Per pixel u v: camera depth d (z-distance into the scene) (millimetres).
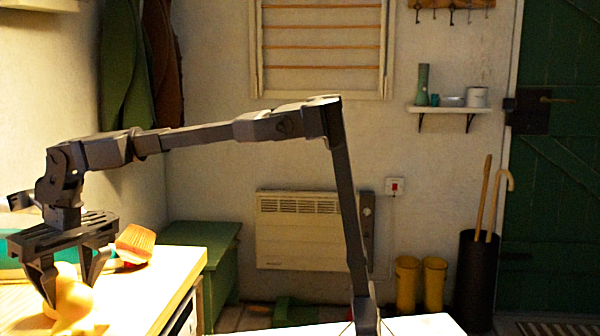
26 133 1435
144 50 1831
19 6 1307
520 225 2457
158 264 982
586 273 2479
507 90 2298
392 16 2248
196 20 2360
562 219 2429
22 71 1411
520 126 2301
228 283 2399
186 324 1006
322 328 921
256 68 2374
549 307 2539
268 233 2458
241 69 2392
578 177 2356
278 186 2509
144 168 2280
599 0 2174
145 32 1871
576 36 2235
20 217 1418
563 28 2232
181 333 976
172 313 863
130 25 1754
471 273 2312
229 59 2387
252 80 2375
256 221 2450
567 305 2527
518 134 2336
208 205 2569
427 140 2384
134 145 630
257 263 2501
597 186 2357
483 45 2261
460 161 2391
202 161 2517
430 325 931
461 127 2354
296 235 2446
